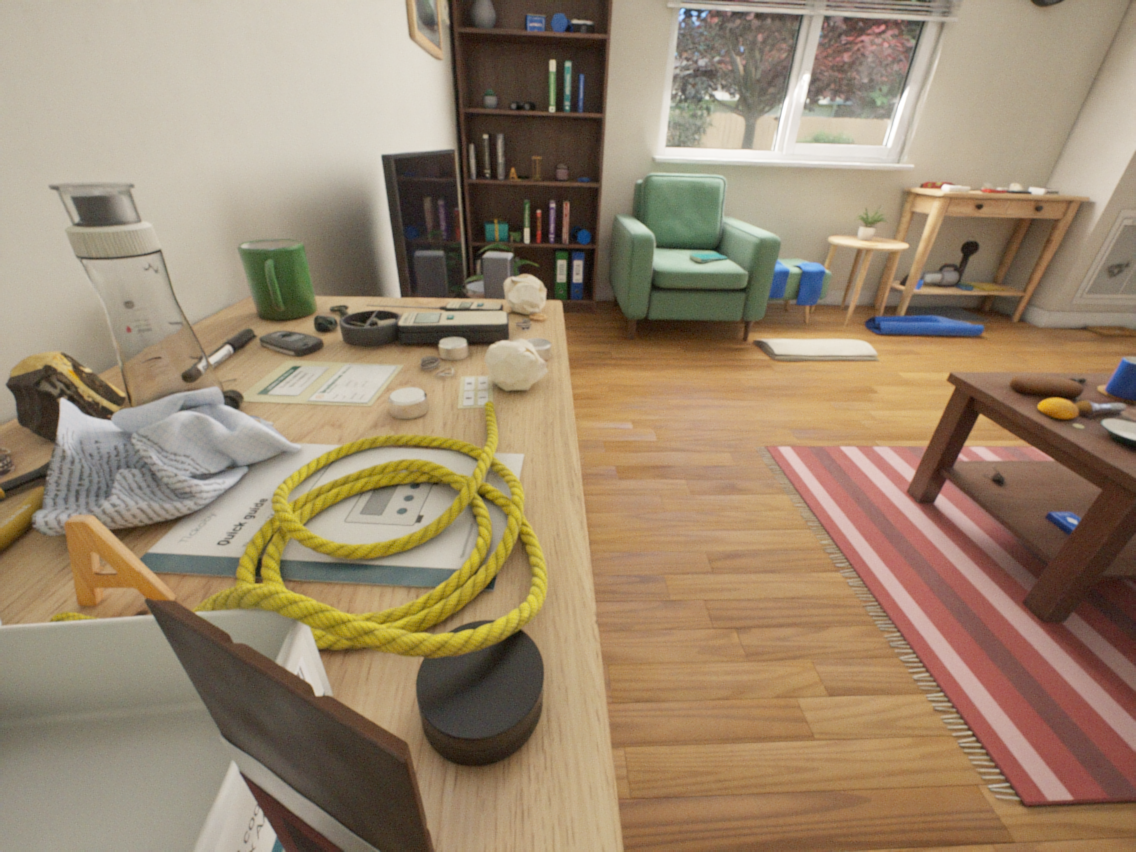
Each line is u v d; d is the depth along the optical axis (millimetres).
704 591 1240
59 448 313
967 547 1400
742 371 2473
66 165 495
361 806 89
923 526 1473
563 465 393
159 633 194
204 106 696
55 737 205
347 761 81
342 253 1177
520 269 3337
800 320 3247
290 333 597
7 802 184
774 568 1315
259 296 655
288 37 924
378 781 78
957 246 3434
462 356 575
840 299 3570
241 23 780
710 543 1391
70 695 206
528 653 225
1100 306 3224
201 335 617
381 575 287
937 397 2278
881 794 859
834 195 3230
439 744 200
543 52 2752
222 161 736
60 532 287
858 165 3056
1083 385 1370
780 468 1722
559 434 435
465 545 310
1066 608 1156
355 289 1260
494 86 2820
